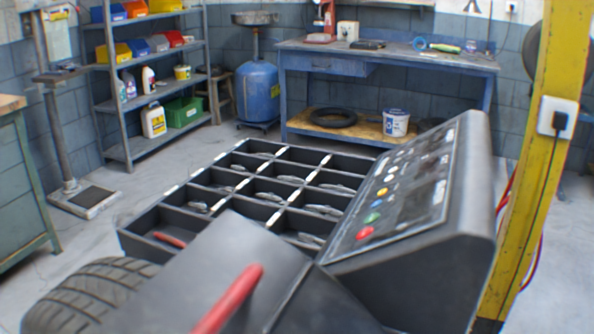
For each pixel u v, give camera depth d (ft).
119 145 9.882
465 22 8.975
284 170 3.277
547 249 6.279
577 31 2.187
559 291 5.275
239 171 3.099
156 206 2.646
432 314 1.599
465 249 1.408
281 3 10.860
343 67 8.841
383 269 1.610
